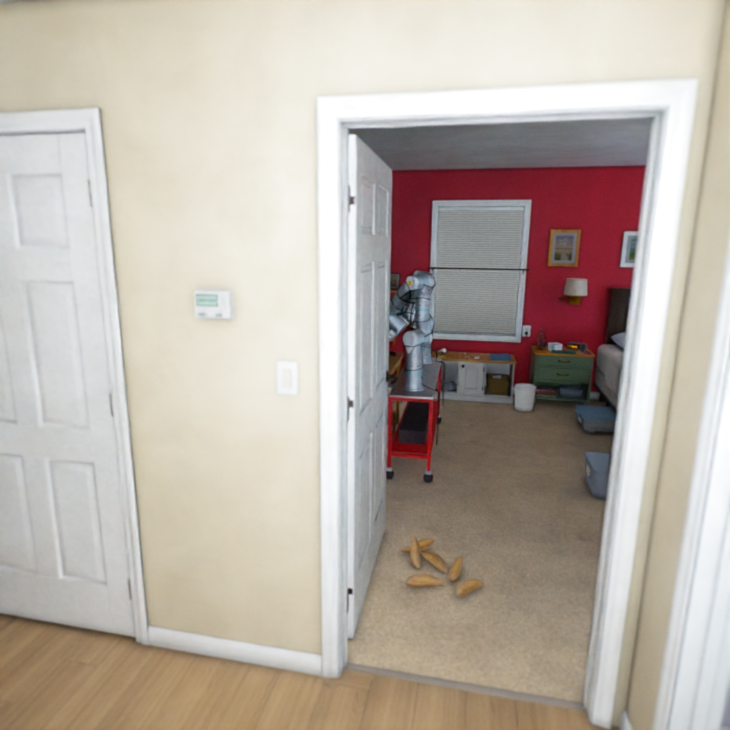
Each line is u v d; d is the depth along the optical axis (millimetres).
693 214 1490
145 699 1973
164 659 2162
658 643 1585
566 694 2010
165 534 2113
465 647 2240
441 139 4051
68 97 1804
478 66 1523
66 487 2173
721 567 1340
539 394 5615
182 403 1968
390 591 2596
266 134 1691
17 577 2335
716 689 1419
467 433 4766
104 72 1759
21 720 1882
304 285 1772
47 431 2129
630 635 1795
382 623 2377
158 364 1954
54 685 2031
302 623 2066
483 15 1493
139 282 1898
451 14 1509
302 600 2043
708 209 1404
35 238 1956
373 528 2685
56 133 1861
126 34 1717
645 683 1673
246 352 1869
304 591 2032
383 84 1587
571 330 5757
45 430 2130
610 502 1764
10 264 1998
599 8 1432
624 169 5322
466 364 5668
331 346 1788
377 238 2362
